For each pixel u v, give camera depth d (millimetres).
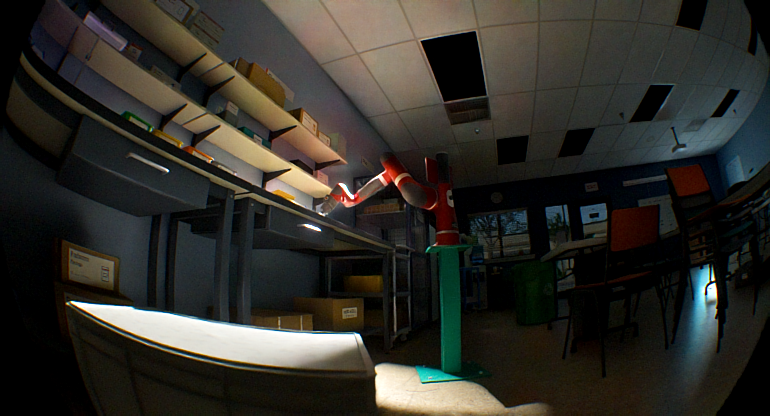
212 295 1496
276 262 2129
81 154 423
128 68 875
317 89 3015
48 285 451
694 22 1583
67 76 612
